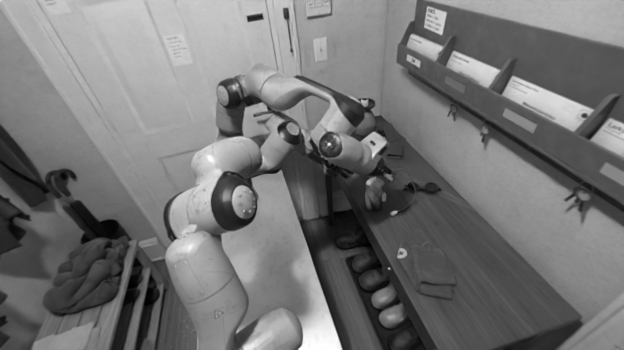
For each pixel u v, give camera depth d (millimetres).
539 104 744
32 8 1079
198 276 511
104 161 1511
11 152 1193
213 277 523
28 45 1126
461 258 926
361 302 1645
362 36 1456
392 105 1582
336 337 929
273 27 1328
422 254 920
